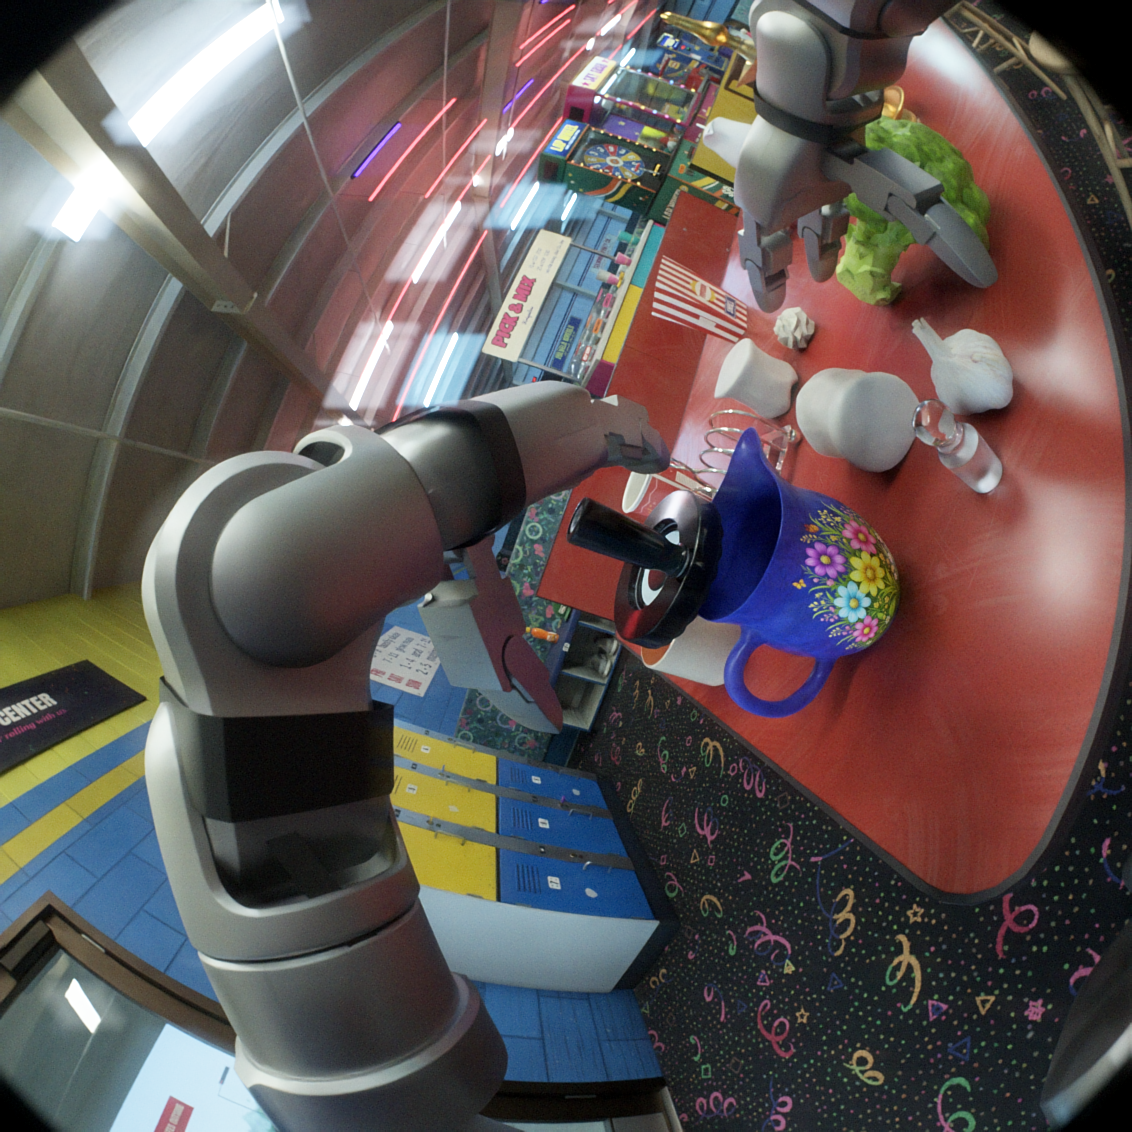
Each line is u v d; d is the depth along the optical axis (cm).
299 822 6.9
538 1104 70.6
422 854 124.8
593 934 118.6
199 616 6.4
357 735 8.1
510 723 319.0
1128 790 22.6
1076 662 10.0
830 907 75.9
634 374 112.7
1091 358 8.9
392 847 10.0
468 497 11.6
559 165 239.6
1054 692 10.9
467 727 315.6
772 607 21.0
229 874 5.7
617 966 122.1
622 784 222.5
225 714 6.5
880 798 19.1
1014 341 14.3
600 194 264.8
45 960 33.6
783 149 11.5
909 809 16.9
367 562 8.7
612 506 115.8
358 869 10.4
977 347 14.5
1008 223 12.0
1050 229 8.6
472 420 11.4
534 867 137.3
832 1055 47.2
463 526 11.8
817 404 26.1
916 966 46.1
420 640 557.5
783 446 39.0
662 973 119.2
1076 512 10.9
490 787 185.4
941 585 19.6
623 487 115.6
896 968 49.9
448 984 7.2
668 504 27.2
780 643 23.0
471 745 212.2
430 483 10.8
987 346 14.1
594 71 192.0
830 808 22.4
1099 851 23.5
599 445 14.8
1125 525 8.0
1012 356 14.6
